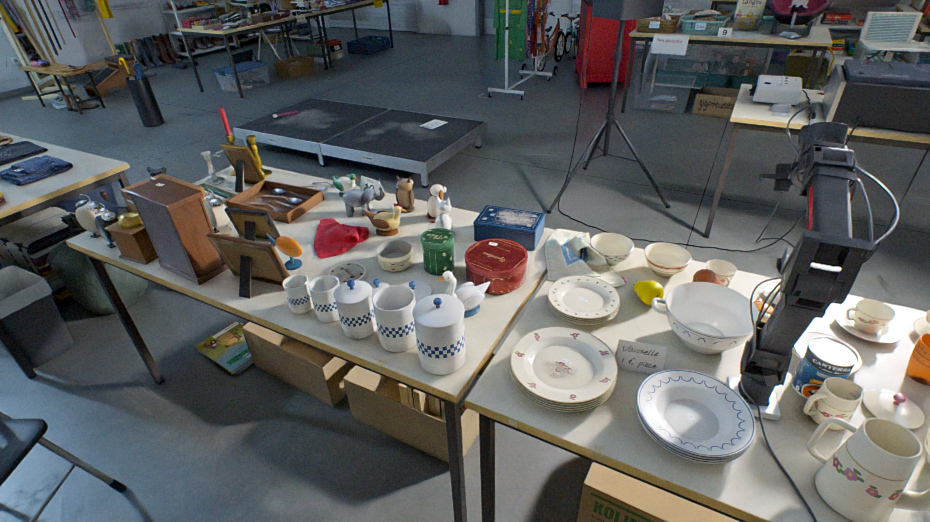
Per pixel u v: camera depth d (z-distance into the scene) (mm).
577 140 4462
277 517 1675
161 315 2599
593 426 1044
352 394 1895
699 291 1284
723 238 3020
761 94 2731
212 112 5585
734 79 5176
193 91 6383
